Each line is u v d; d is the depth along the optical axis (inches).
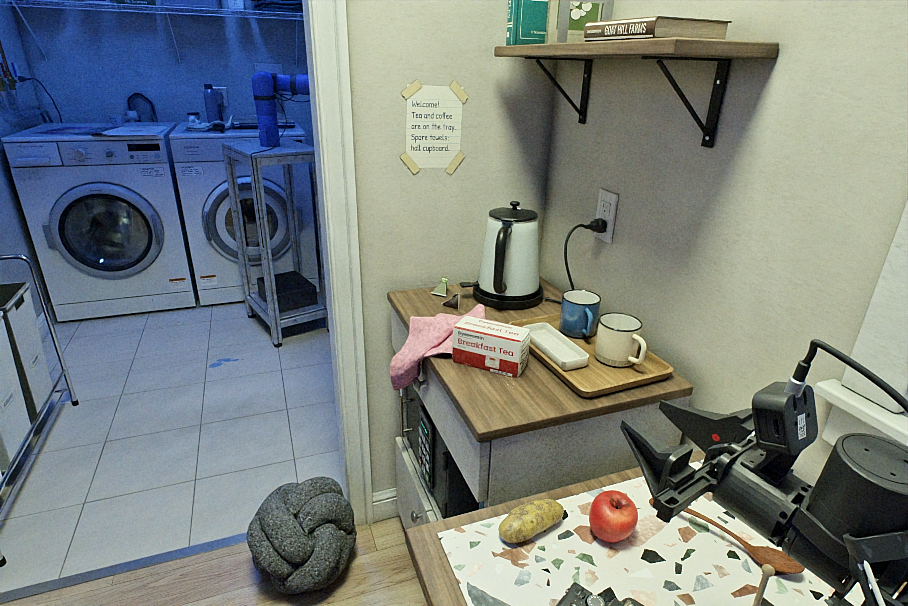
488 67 51.05
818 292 30.95
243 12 126.00
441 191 54.24
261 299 115.39
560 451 37.79
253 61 135.89
